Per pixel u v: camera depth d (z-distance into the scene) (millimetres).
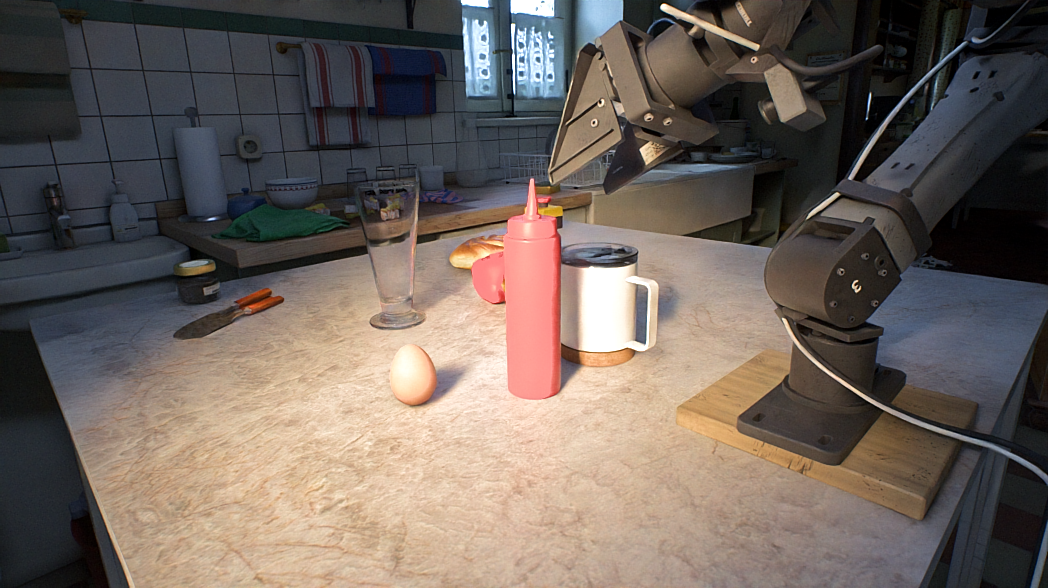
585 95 436
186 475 444
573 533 369
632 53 393
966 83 463
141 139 1498
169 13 1493
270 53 1683
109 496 421
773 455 433
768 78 355
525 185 2119
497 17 2645
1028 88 433
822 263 420
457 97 2169
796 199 3603
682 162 2972
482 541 364
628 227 2034
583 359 619
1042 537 401
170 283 1332
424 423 510
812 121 358
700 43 385
